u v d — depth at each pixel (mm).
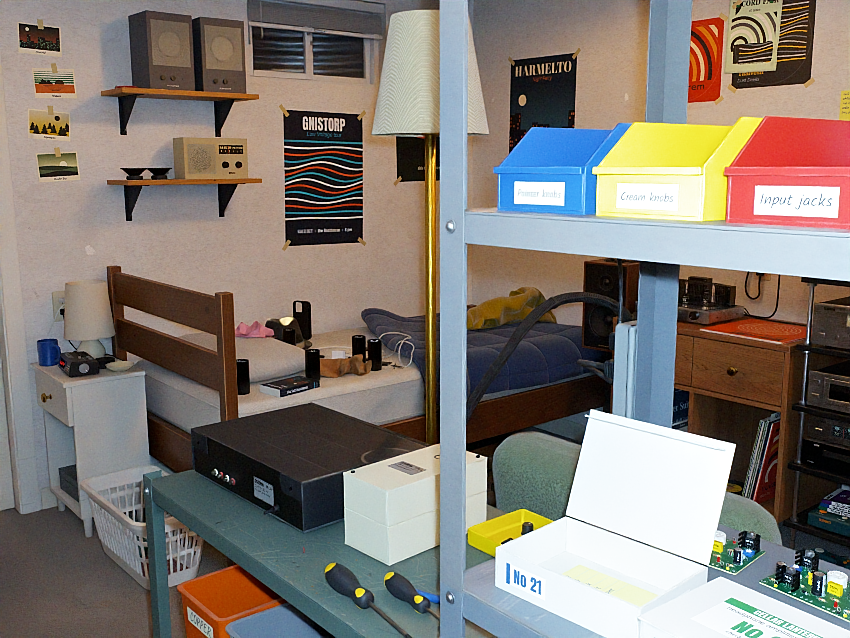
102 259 3367
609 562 915
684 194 663
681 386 3154
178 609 2589
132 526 2596
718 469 845
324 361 3164
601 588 872
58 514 3298
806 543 3021
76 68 3212
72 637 2437
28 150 3146
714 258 613
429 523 1258
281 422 1589
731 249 602
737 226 599
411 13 1587
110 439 3075
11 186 3116
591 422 956
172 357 2991
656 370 1081
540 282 4234
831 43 3028
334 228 4022
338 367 3202
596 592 789
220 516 1389
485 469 1328
